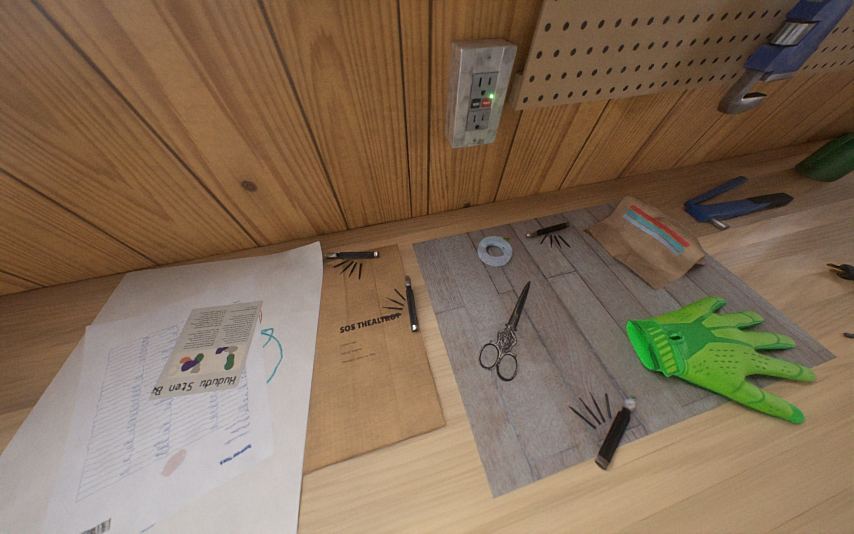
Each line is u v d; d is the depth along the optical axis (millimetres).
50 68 218
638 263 422
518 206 518
